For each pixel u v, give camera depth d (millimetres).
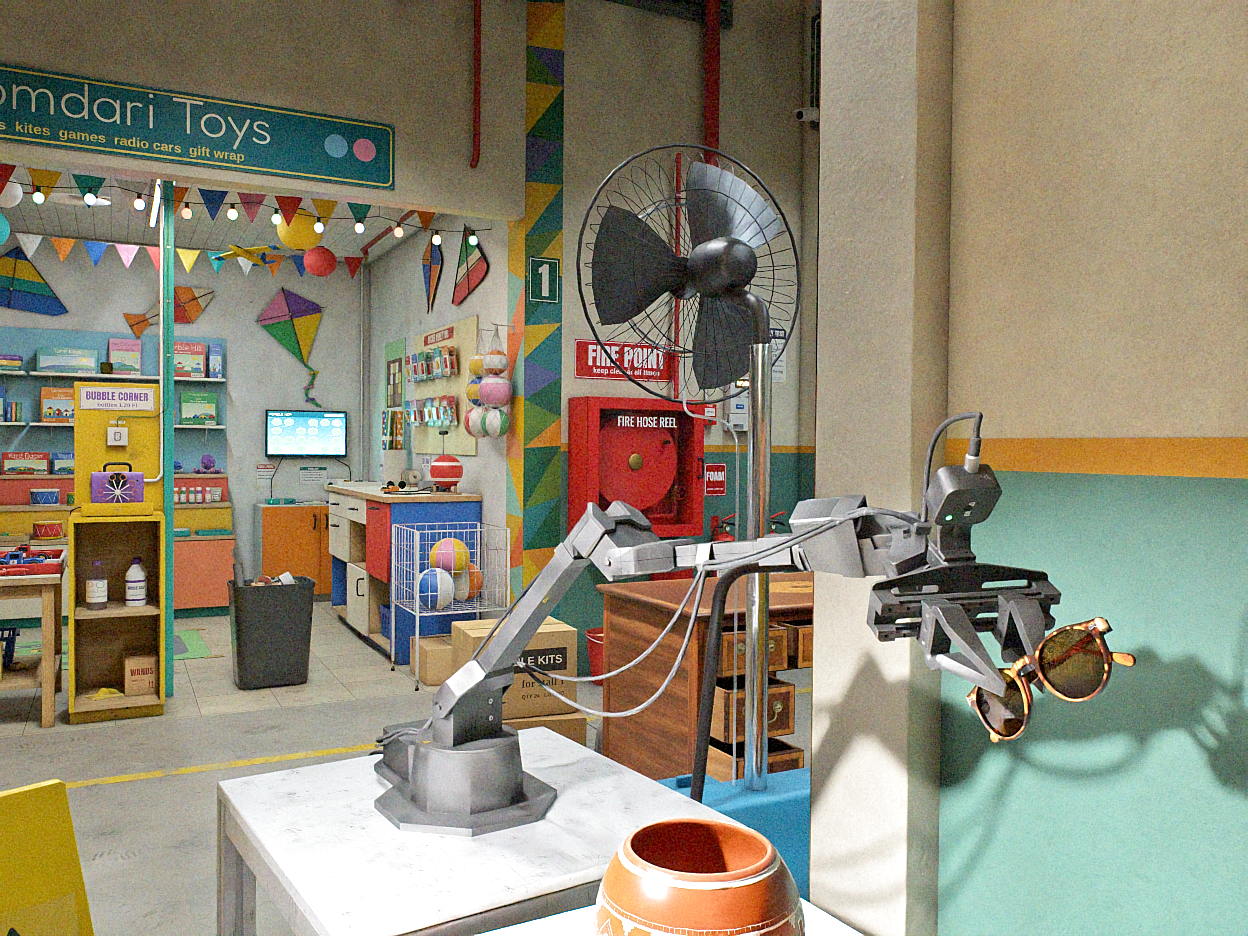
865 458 1372
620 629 2845
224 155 4251
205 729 4070
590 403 4811
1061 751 1158
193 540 6628
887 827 1334
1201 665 1009
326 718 4250
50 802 1609
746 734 1788
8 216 6302
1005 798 1231
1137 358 1073
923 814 1316
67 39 3983
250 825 1133
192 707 4406
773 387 5594
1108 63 1104
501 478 5196
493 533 5306
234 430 7424
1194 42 1016
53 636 4073
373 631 5704
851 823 1399
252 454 7486
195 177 4211
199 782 3434
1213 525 998
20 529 6388
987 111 1257
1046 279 1178
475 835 1107
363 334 7845
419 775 1174
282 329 7555
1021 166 1210
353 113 4503
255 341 7479
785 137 5595
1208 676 1002
